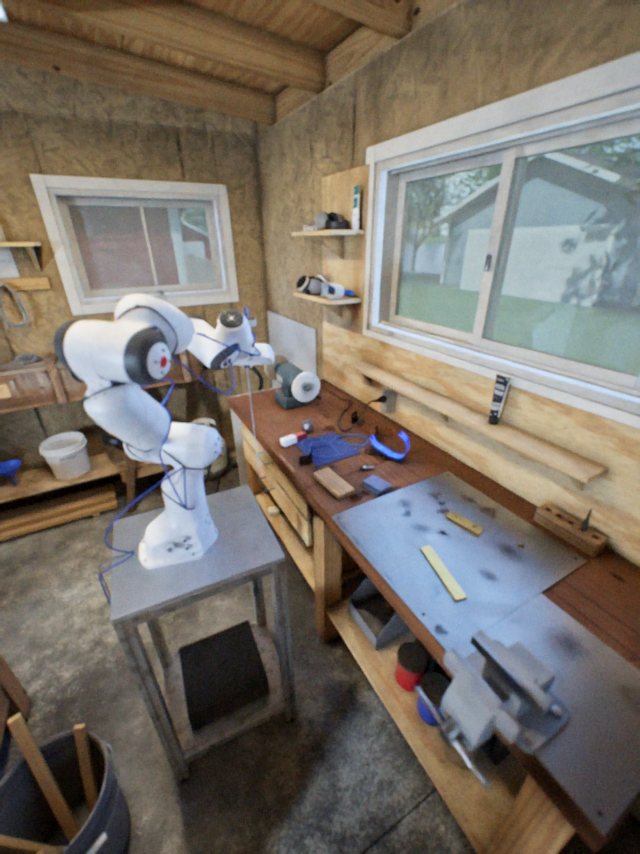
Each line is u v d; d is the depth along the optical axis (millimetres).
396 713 1257
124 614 892
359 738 1398
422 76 1257
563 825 678
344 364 2112
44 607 1918
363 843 1154
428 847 1145
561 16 886
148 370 664
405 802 1237
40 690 1562
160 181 2324
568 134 983
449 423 1494
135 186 2274
